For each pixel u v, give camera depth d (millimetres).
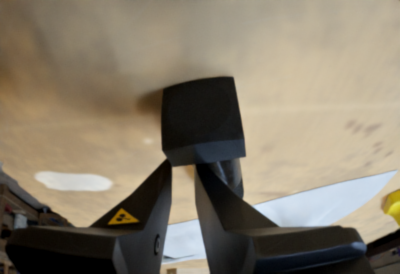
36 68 99
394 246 1756
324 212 280
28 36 85
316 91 124
